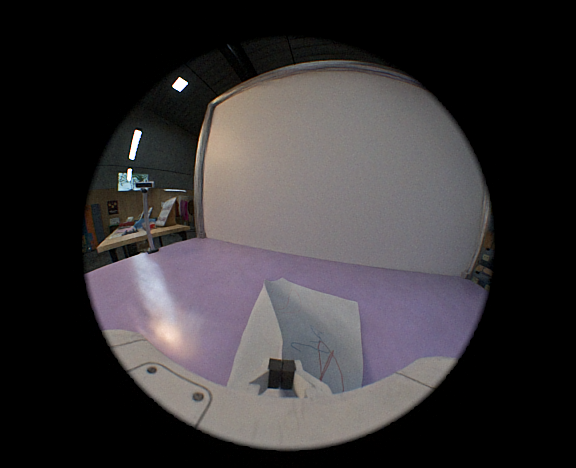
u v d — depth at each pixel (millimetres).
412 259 312
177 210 3108
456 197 153
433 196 215
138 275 162
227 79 1235
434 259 264
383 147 247
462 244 172
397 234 318
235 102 329
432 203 225
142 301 106
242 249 489
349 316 168
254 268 337
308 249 450
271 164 398
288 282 277
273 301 163
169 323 102
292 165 377
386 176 279
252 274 303
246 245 542
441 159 145
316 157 342
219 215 552
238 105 334
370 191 318
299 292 243
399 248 326
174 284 192
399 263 338
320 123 290
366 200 332
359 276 315
